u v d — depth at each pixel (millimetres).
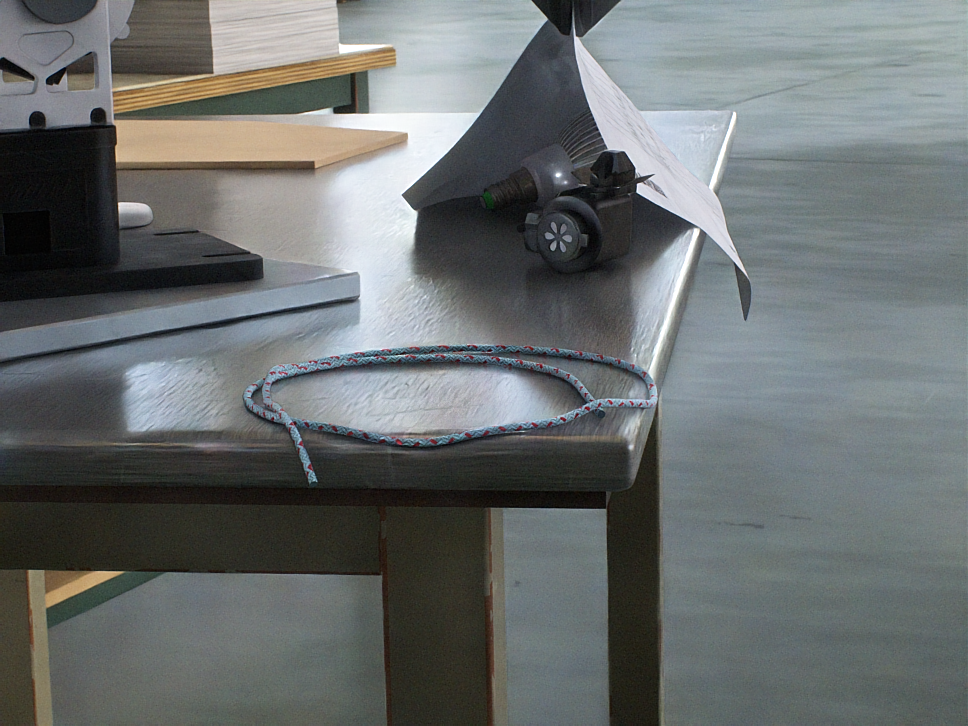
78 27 1181
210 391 1016
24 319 1114
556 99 1539
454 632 1006
